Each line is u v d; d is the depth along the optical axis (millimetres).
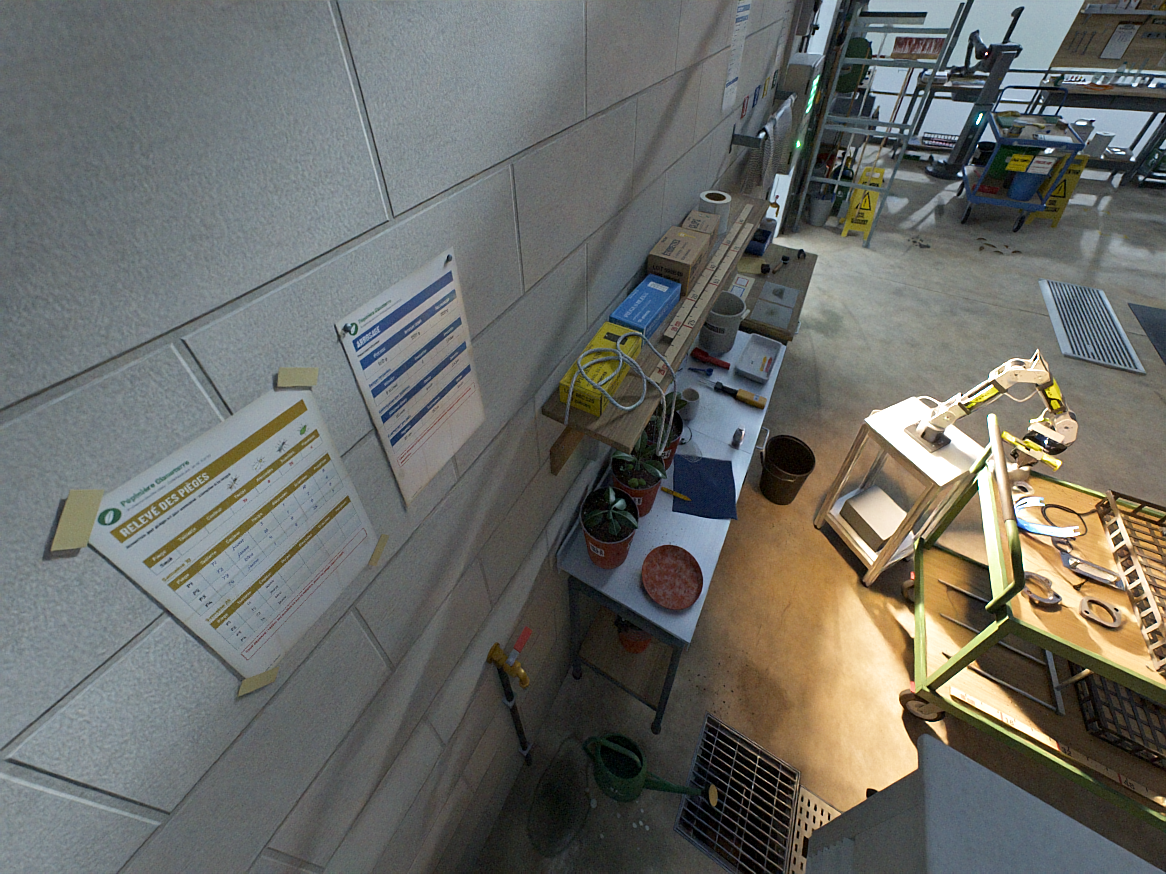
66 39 300
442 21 533
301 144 434
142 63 331
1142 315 3992
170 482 417
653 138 1188
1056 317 3969
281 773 647
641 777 1596
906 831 511
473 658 1112
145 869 512
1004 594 1369
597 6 799
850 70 4765
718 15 1364
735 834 1671
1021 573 1304
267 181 418
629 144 1071
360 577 676
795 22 2387
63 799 423
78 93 310
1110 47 5879
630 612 1461
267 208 424
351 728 760
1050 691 1715
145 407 386
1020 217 5104
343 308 524
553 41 720
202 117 366
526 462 1067
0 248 300
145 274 362
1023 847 445
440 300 661
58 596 375
